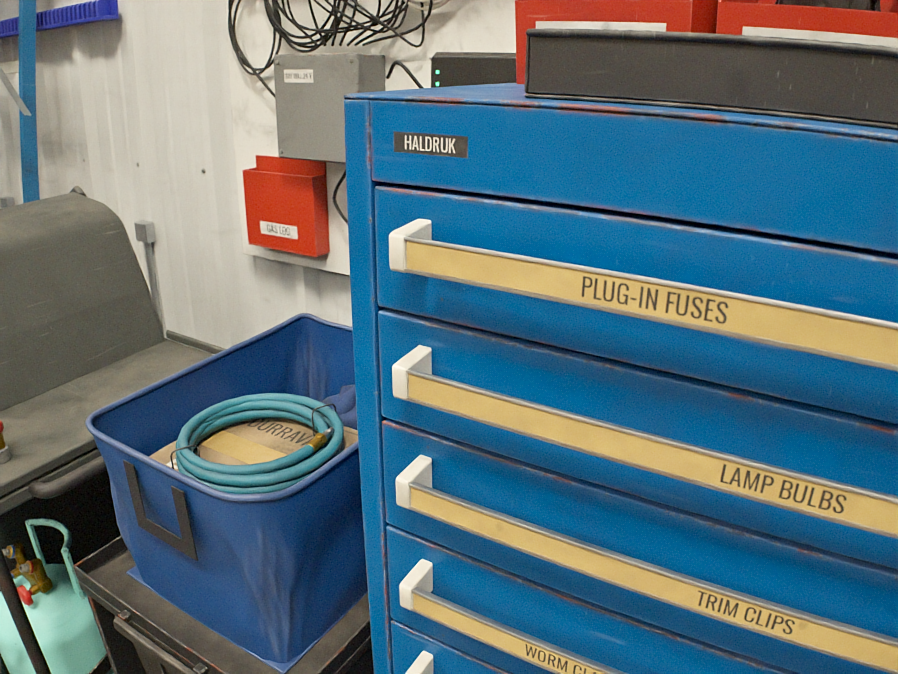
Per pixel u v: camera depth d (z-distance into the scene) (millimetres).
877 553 452
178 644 848
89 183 2063
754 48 431
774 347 450
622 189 472
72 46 1908
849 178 393
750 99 443
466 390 548
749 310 413
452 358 596
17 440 1056
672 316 441
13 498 924
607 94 490
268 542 774
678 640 567
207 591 871
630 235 479
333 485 842
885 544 448
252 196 1599
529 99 508
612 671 567
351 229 607
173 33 1702
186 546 820
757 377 463
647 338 497
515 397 533
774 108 437
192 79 1716
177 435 1050
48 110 2123
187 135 1785
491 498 624
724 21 650
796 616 457
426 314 595
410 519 689
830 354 394
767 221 428
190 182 1837
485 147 516
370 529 726
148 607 937
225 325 1908
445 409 564
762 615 472
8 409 1152
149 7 1721
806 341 400
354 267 619
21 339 1195
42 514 1402
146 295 1435
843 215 402
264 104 1556
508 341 563
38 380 1214
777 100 435
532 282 486
